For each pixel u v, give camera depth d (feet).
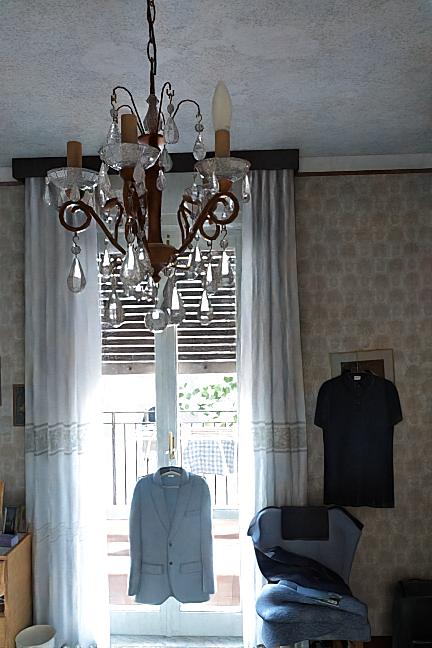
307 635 8.131
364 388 10.031
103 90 7.239
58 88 7.157
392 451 10.083
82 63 6.496
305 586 8.663
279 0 5.305
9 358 10.563
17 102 7.575
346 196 10.206
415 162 10.136
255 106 7.844
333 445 10.089
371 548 10.188
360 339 10.195
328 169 10.224
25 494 10.549
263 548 9.161
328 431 10.084
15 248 10.554
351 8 5.458
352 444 10.042
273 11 5.488
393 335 10.161
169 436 10.388
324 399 10.045
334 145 9.596
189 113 8.061
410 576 10.149
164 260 3.027
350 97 7.588
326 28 5.818
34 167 9.980
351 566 9.631
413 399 10.143
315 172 10.201
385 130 8.897
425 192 10.127
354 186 10.198
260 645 10.304
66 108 7.807
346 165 10.205
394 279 10.159
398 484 10.159
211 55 6.355
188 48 6.187
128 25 5.699
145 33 5.858
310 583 8.745
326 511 9.487
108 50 6.203
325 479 10.140
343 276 10.211
